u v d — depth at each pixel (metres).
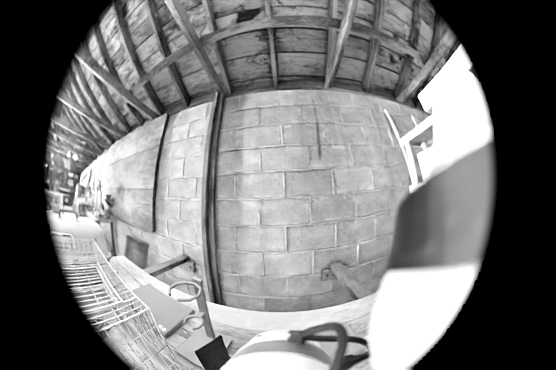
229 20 0.767
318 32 0.866
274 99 1.206
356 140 1.048
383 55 0.851
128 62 0.704
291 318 0.343
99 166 1.612
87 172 1.896
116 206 1.165
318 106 1.148
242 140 1.151
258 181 1.065
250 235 0.990
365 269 0.822
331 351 0.145
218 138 1.165
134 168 1.217
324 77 1.299
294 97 1.189
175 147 1.230
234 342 0.218
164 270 0.653
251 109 1.208
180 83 1.225
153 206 1.103
